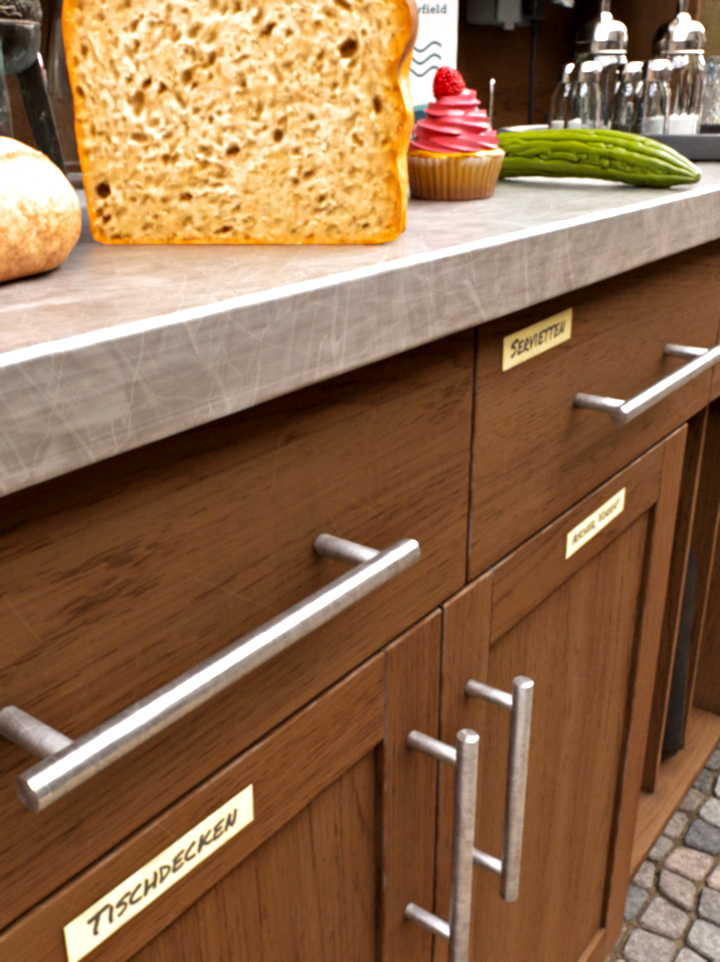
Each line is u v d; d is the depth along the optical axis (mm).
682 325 757
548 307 556
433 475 492
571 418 620
